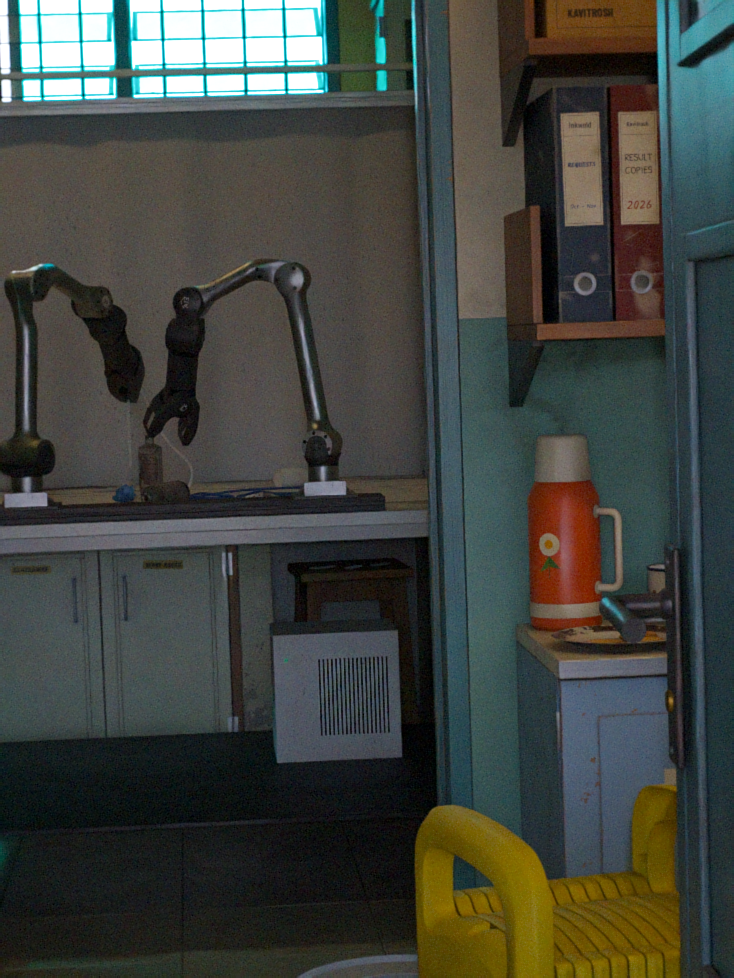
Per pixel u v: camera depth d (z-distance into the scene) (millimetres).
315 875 5274
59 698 6151
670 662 1764
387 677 5456
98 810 4966
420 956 2169
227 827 5824
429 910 2152
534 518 3297
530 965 1923
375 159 5895
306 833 5722
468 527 3389
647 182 3093
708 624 1664
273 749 5632
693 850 1766
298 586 6431
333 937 4724
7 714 6143
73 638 6143
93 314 4933
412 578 6739
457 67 3344
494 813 3420
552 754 3091
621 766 3029
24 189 5837
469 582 3395
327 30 6635
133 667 6161
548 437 3289
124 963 4578
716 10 1504
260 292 5900
